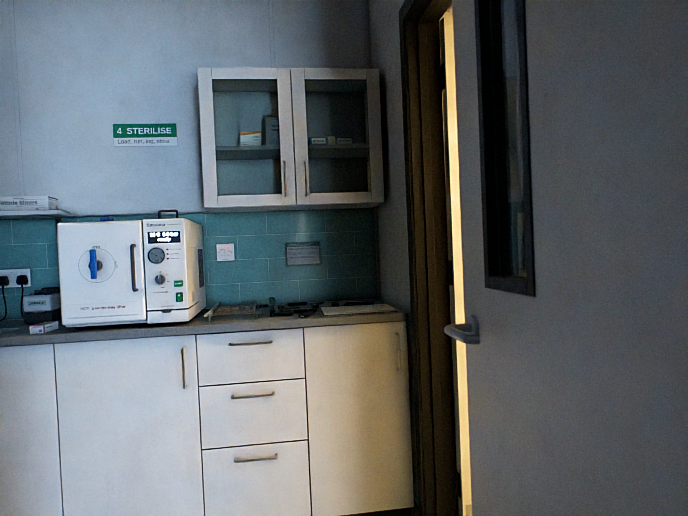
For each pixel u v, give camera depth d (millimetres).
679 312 509
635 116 559
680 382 512
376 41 2570
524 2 797
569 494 732
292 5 2666
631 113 566
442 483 2070
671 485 530
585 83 649
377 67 2574
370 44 2713
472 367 1105
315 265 2694
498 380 968
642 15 542
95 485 1994
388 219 2487
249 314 2309
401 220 2245
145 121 2571
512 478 924
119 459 2005
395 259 2385
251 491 2079
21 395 1951
